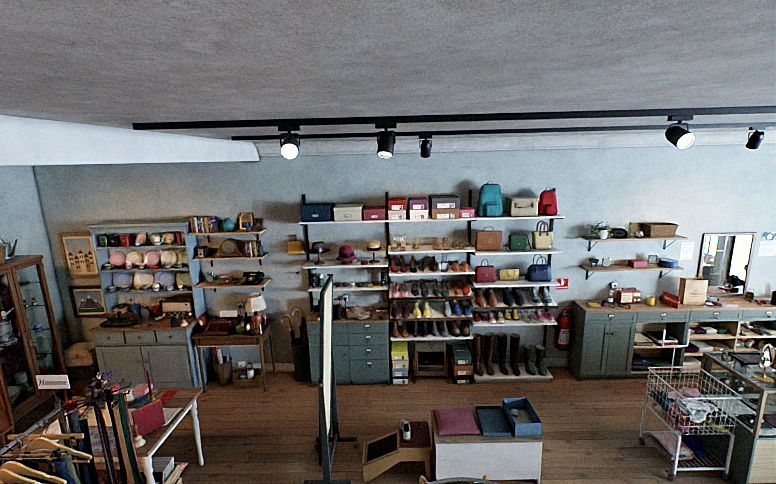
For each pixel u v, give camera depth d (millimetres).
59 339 4731
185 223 4306
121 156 2177
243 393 4493
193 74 908
